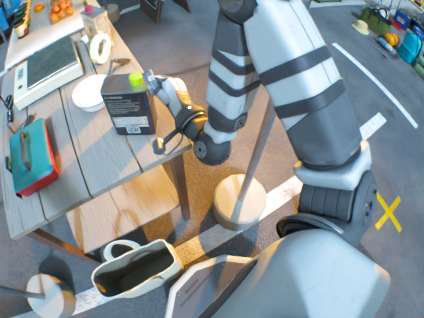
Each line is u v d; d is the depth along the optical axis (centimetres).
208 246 124.9
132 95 57.0
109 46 88.0
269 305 20.1
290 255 23.2
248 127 162.7
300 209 32.8
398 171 148.2
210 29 220.6
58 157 66.8
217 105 39.9
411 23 294.6
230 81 34.2
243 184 107.3
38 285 92.5
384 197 138.1
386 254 118.3
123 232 105.5
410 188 141.0
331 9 271.2
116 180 63.9
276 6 22.2
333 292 19.9
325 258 21.8
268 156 152.3
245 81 34.1
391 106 181.6
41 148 61.1
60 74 77.0
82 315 100.6
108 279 101.5
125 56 89.5
